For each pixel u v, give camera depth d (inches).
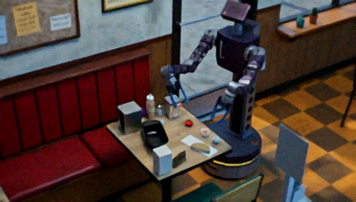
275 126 199.78
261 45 200.62
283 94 219.38
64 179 145.31
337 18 209.79
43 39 145.76
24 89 144.65
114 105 165.85
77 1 146.12
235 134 176.78
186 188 169.47
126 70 163.12
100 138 160.41
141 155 135.57
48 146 156.64
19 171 146.70
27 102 147.89
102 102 162.73
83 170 148.14
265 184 172.00
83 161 151.02
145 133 139.09
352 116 206.77
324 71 232.86
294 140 103.12
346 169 179.40
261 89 212.99
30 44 144.18
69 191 150.43
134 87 168.08
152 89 178.64
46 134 155.68
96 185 155.53
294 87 224.30
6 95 142.26
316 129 198.77
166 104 149.34
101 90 160.72
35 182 143.05
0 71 143.37
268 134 195.35
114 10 154.57
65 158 151.97
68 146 156.72
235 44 151.59
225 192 119.59
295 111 208.79
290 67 217.41
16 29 139.83
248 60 148.24
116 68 160.80
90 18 152.01
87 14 150.84
